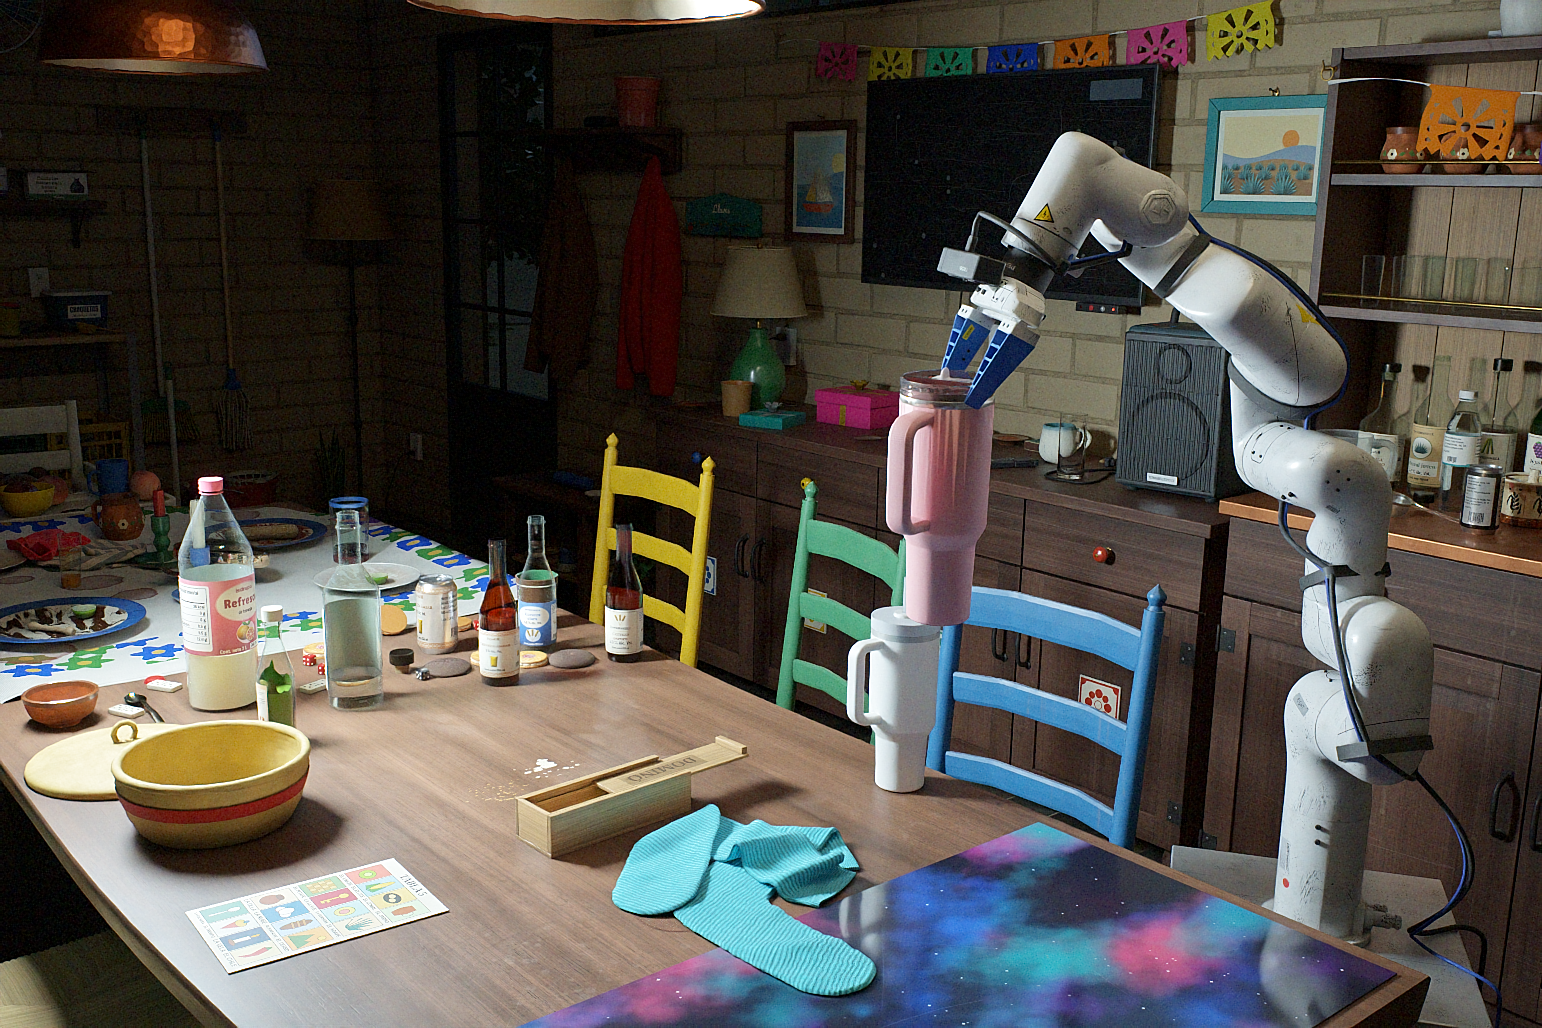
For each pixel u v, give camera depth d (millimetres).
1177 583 3124
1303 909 1731
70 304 5758
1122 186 1499
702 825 1761
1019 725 3516
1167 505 3205
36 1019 1936
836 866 1674
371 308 6808
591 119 5084
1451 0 2993
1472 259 3008
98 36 2381
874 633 1873
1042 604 2296
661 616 3254
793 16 4469
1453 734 2687
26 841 2838
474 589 2782
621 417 5439
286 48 6348
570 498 5160
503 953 1492
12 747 2006
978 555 3565
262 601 2717
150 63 2716
